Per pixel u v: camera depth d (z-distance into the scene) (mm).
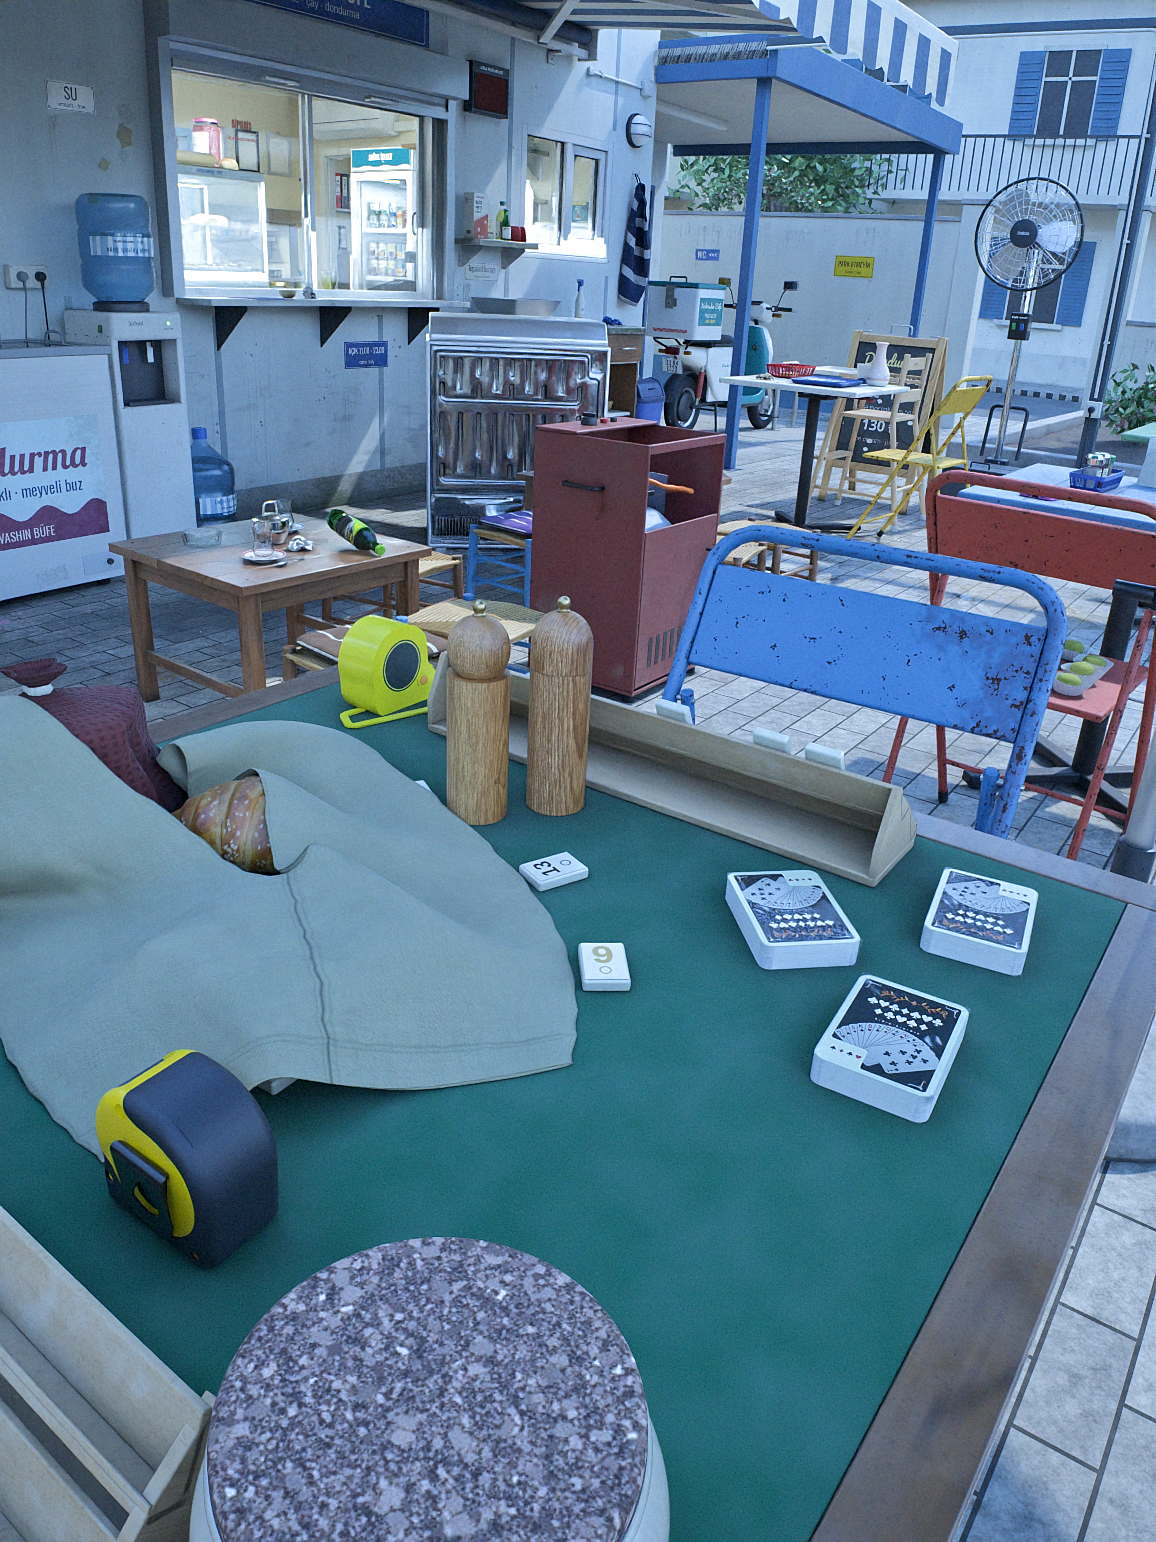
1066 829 2483
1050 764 2834
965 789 2662
